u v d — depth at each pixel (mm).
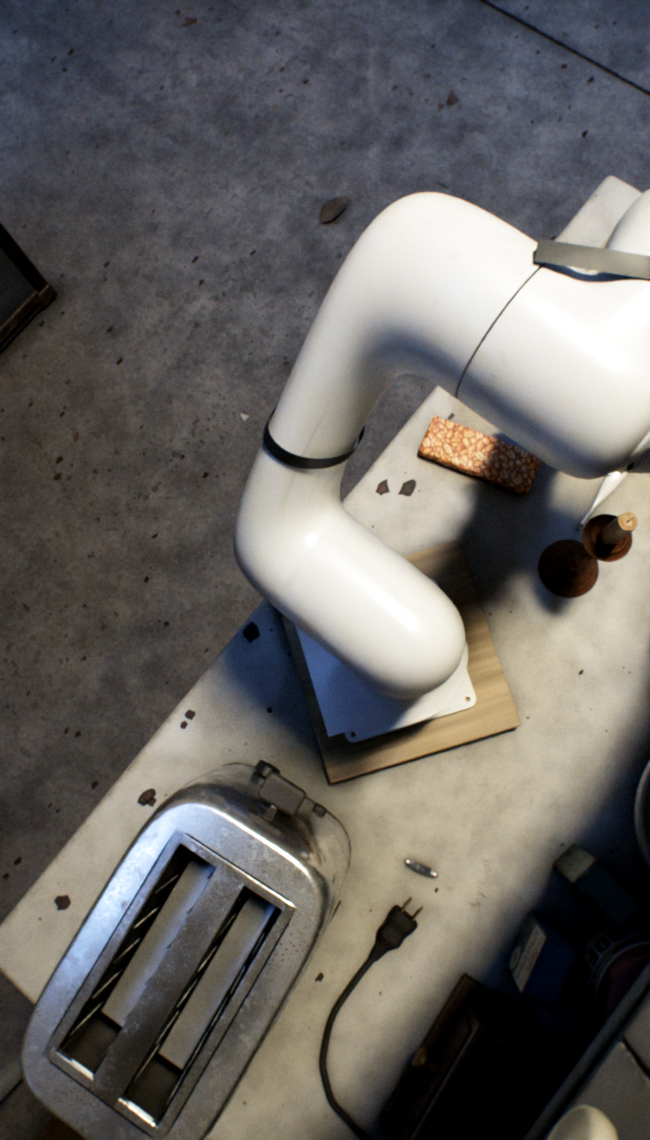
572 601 740
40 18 1977
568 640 733
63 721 1618
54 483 1723
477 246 330
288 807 569
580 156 1762
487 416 359
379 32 1876
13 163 1898
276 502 447
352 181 1802
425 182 1785
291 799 570
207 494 1685
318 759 733
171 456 1710
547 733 719
